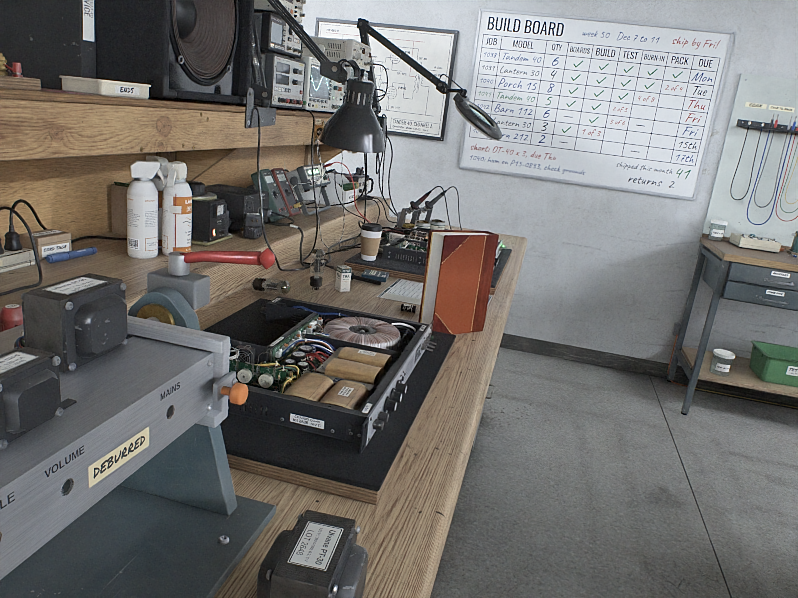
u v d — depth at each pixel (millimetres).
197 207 1566
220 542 640
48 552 598
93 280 533
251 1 1524
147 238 1385
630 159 3506
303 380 925
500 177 3720
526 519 2254
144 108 1172
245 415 875
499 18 3481
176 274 655
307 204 2179
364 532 705
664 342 3734
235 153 2178
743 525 2358
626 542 2184
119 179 1607
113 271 1277
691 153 3420
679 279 3619
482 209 3796
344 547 557
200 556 620
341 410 838
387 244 1932
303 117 1916
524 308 3892
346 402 873
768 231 3412
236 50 1540
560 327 3867
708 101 3332
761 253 3162
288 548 546
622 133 3481
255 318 1272
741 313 3582
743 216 3425
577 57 3436
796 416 3441
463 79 3625
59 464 395
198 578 591
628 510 2378
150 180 1373
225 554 627
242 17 1538
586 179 3593
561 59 3458
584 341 3853
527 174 3667
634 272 3672
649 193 3523
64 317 480
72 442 405
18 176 1291
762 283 3009
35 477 376
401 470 838
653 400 3440
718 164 3409
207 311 1359
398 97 3731
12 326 734
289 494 758
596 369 3806
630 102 3429
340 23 3699
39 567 578
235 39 1516
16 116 892
